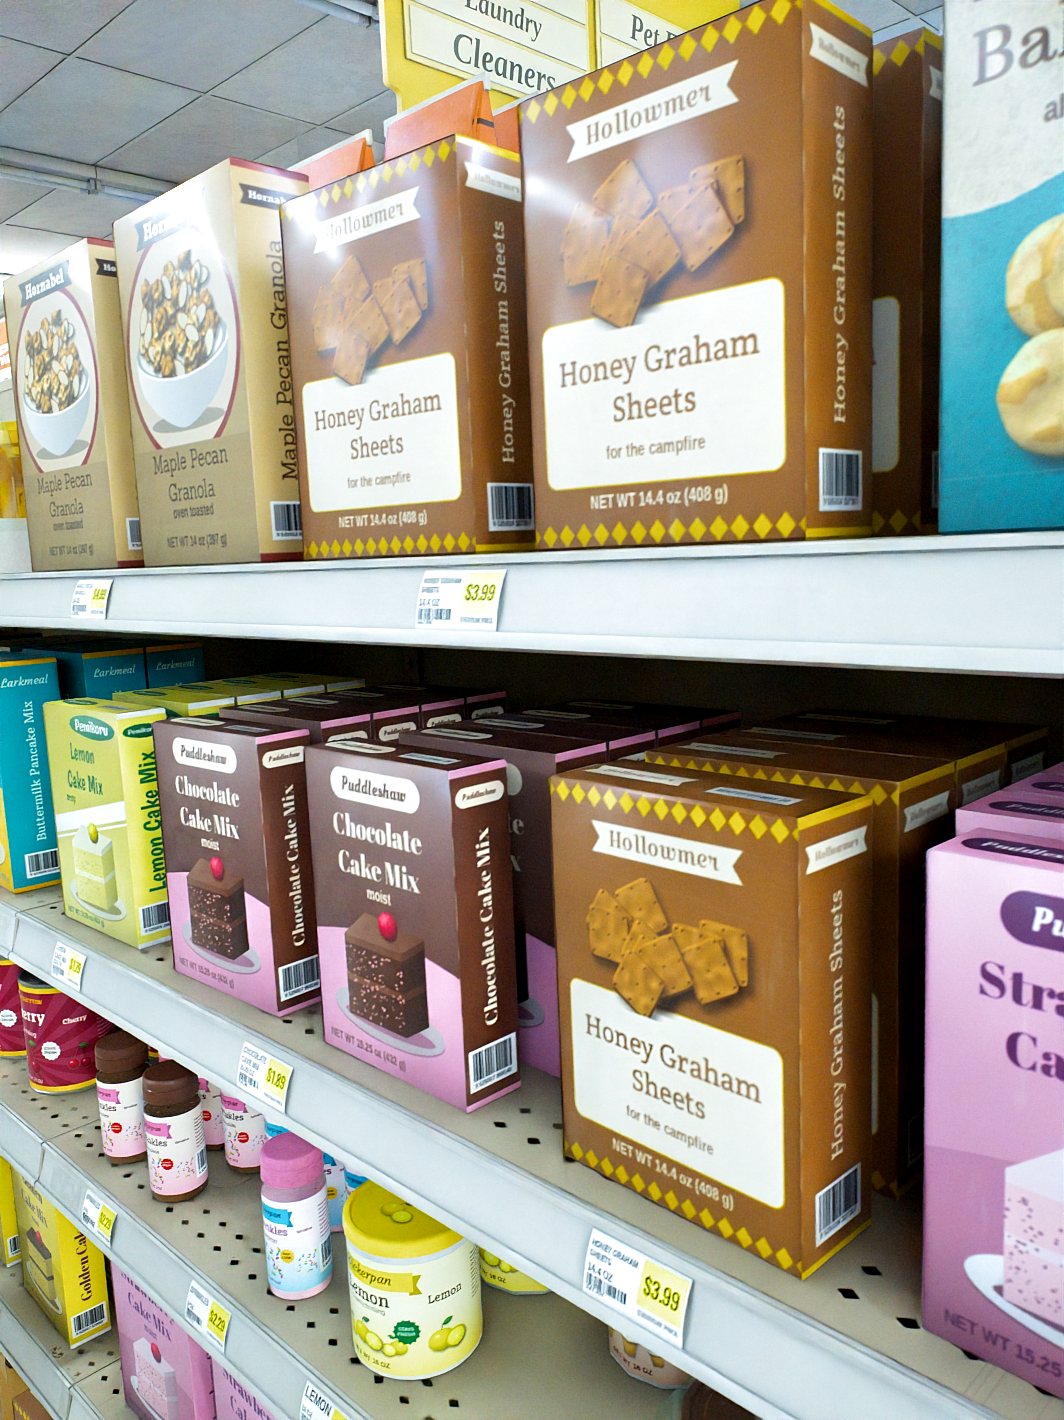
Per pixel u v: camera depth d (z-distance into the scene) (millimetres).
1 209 6409
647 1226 494
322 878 672
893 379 456
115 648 1118
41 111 5064
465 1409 681
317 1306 780
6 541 1020
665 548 427
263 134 5451
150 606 722
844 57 412
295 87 4926
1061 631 322
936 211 446
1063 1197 375
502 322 544
